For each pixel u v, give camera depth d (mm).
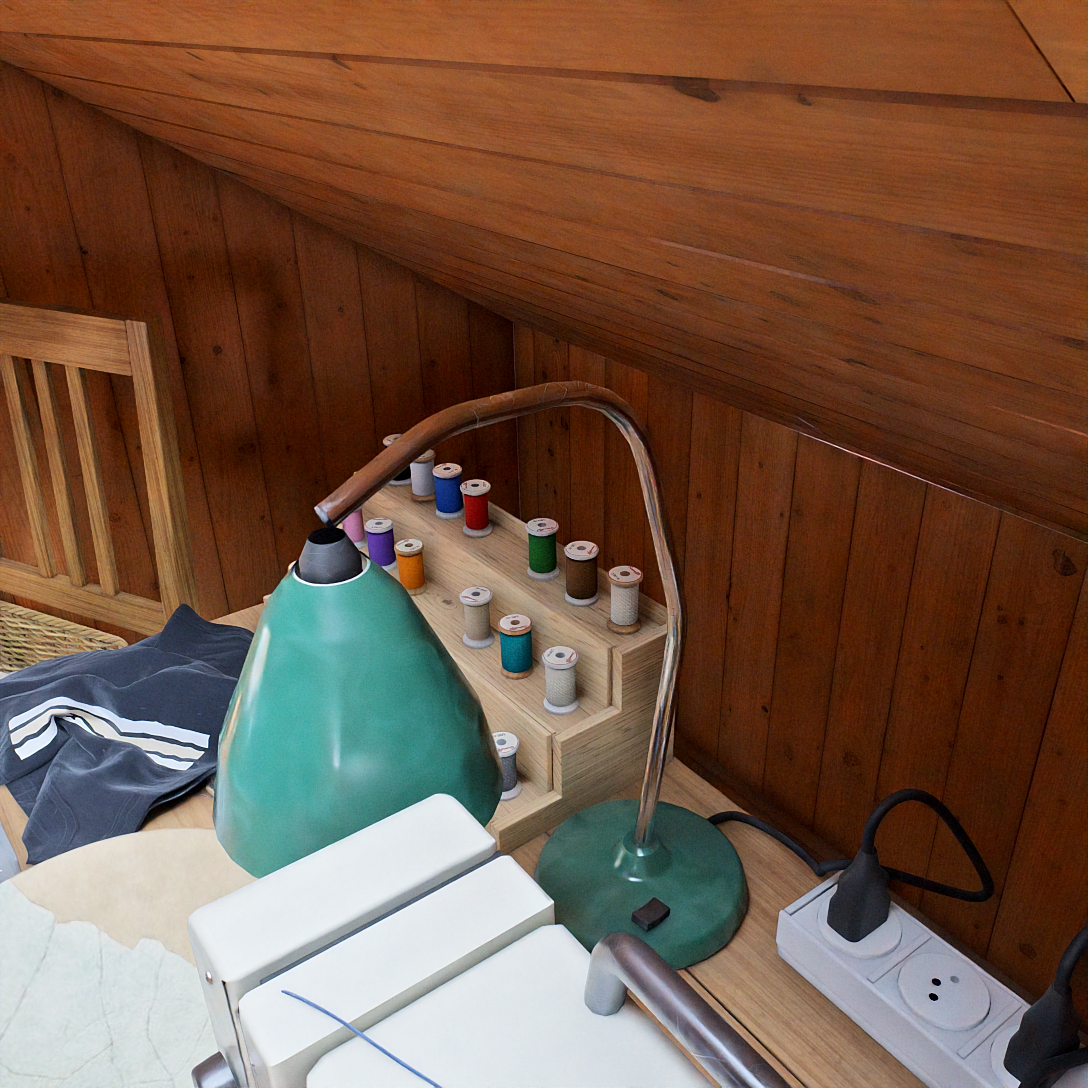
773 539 1637
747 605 1736
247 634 956
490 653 822
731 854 695
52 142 1478
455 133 551
